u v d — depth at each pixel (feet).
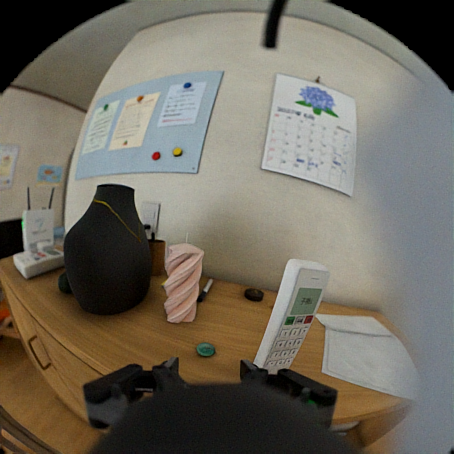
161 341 0.810
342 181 1.371
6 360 1.237
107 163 1.655
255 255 1.773
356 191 1.397
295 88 1.093
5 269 0.754
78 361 0.592
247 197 1.617
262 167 1.473
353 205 1.450
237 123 1.385
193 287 0.956
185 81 1.214
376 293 1.663
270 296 1.674
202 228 1.771
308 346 0.964
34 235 1.270
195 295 1.019
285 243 1.692
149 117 1.419
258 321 1.189
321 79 0.977
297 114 1.221
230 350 0.855
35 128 1.711
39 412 1.014
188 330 0.952
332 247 1.621
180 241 1.846
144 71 1.148
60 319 0.669
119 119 1.439
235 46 0.917
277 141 1.365
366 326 1.279
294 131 1.298
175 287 0.934
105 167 1.674
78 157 1.679
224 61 1.063
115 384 0.211
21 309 0.694
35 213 1.199
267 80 1.129
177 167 1.593
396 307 1.654
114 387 0.201
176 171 1.607
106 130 1.499
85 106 3.124
